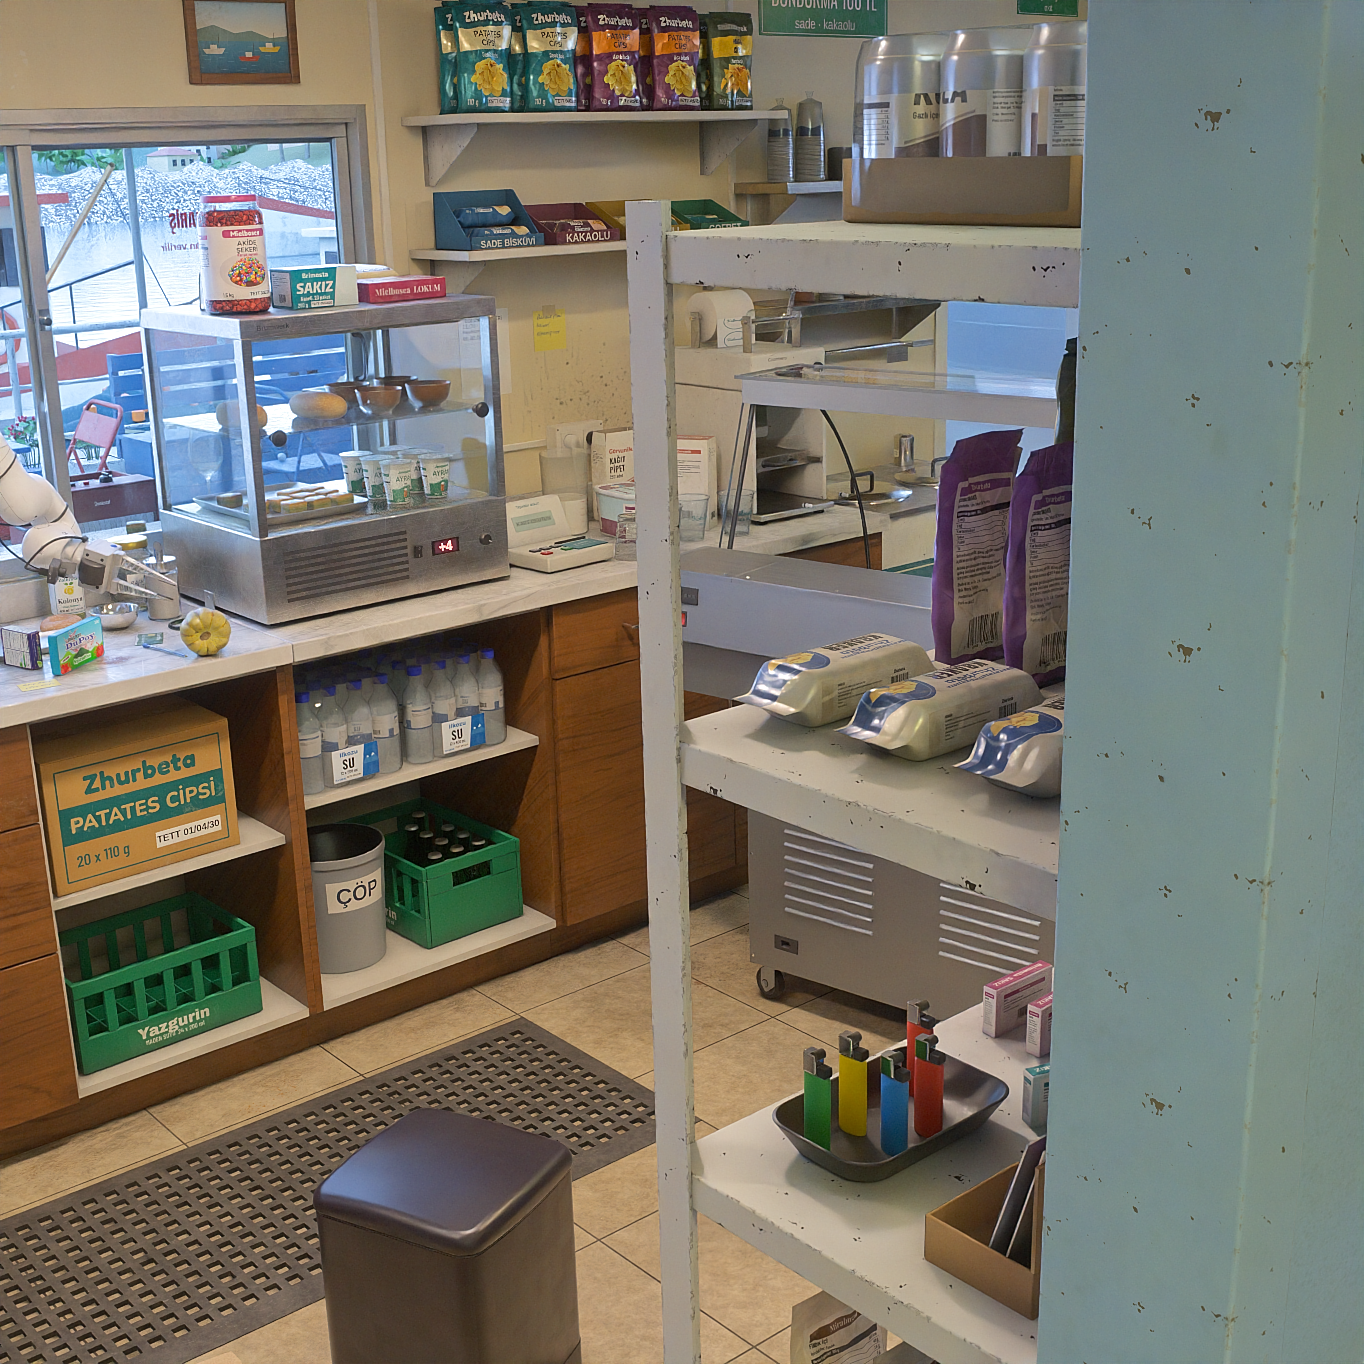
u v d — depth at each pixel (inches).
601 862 164.59
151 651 136.45
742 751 46.13
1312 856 30.64
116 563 126.48
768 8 186.62
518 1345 102.27
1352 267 27.66
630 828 166.10
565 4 161.93
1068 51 41.07
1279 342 27.58
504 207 164.11
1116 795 31.87
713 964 164.26
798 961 151.50
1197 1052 31.65
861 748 46.12
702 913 175.27
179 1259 121.08
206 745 138.72
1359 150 27.13
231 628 142.52
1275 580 28.51
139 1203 127.76
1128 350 29.73
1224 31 27.17
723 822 173.99
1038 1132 52.34
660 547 45.77
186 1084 143.63
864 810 42.16
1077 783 32.50
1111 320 29.87
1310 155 26.53
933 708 44.50
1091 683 31.78
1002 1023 57.99
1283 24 26.41
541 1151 105.05
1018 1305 44.13
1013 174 42.71
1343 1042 33.45
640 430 45.41
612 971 163.39
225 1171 131.66
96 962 156.92
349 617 144.91
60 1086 133.30
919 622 130.49
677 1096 50.28
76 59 141.25
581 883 163.50
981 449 51.79
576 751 159.91
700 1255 120.93
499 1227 98.84
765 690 48.12
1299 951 31.04
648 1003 157.08
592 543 161.77
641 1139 135.07
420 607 147.49
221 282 137.66
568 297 177.58
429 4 160.81
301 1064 147.92
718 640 142.05
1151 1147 32.92
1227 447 28.68
